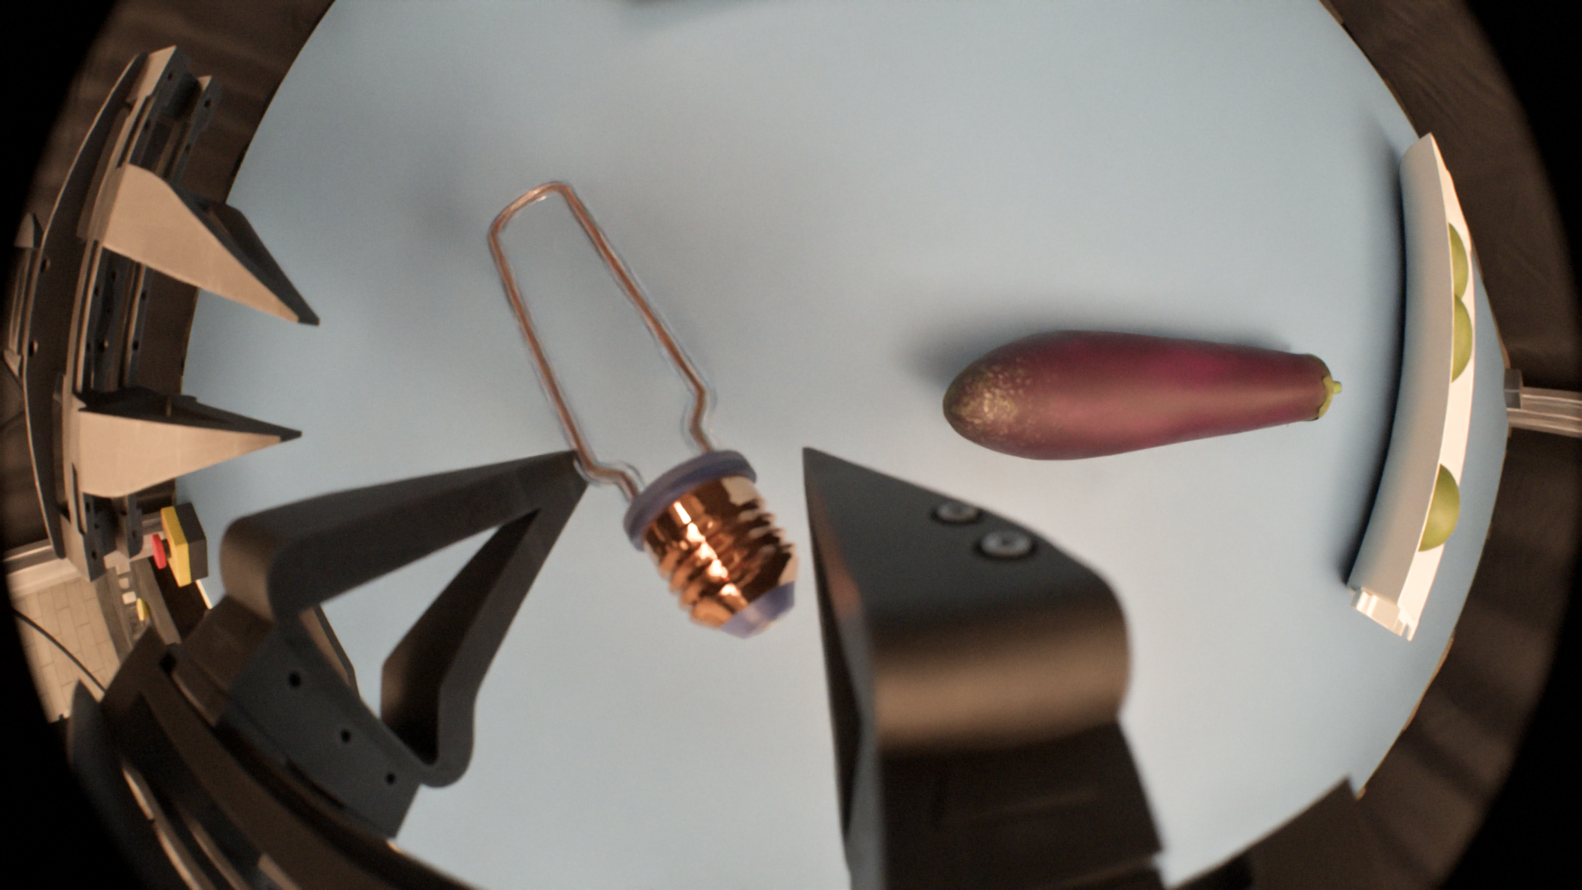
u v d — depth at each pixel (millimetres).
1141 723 195
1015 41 177
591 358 208
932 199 189
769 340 200
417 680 61
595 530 214
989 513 50
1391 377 159
